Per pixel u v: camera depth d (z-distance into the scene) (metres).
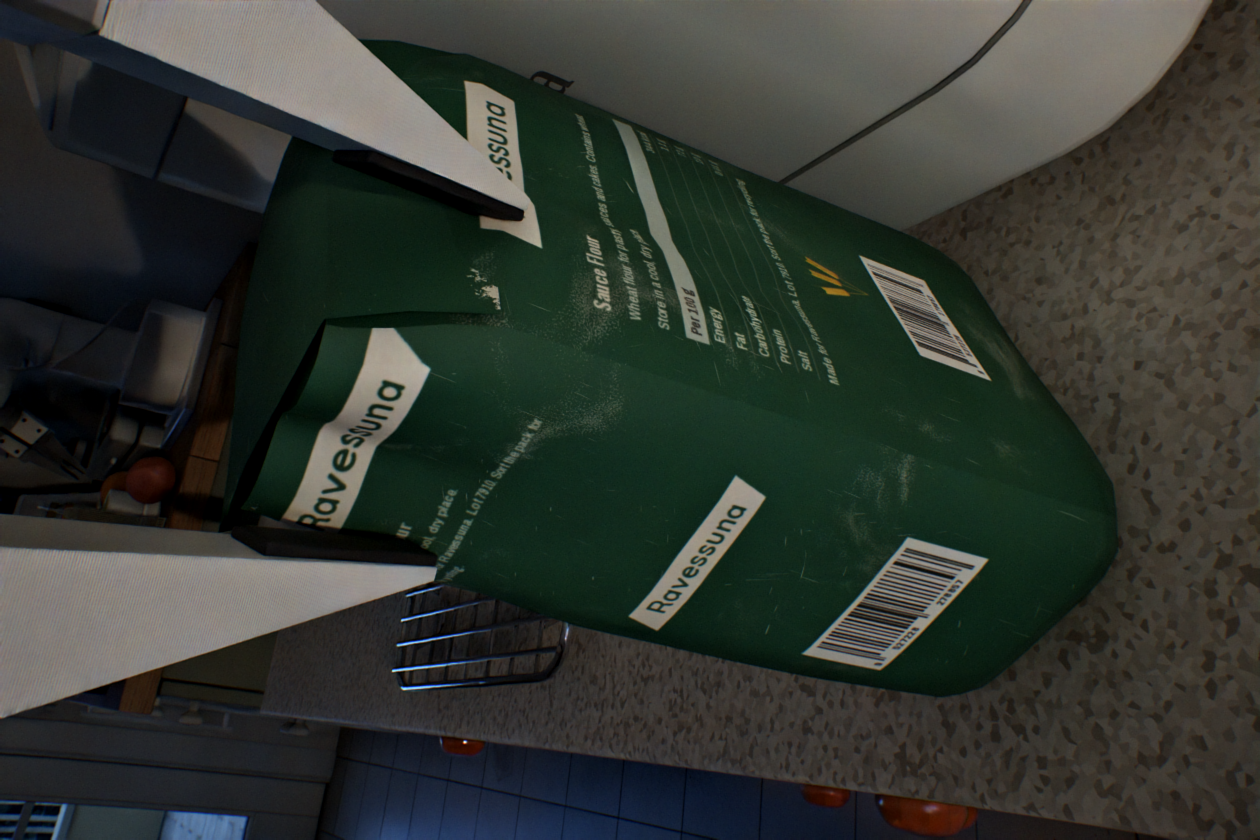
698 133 0.267
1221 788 0.203
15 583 0.132
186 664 1.325
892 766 0.271
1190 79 0.252
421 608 0.553
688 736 0.349
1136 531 0.231
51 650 0.136
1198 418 0.226
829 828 1.463
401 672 0.555
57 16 0.126
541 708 0.442
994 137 0.254
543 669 0.417
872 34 0.226
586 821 1.998
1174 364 0.234
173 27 0.137
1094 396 0.250
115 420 1.634
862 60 0.233
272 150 0.302
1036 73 0.235
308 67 0.152
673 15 0.226
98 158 0.323
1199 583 0.216
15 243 1.630
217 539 0.162
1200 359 0.230
